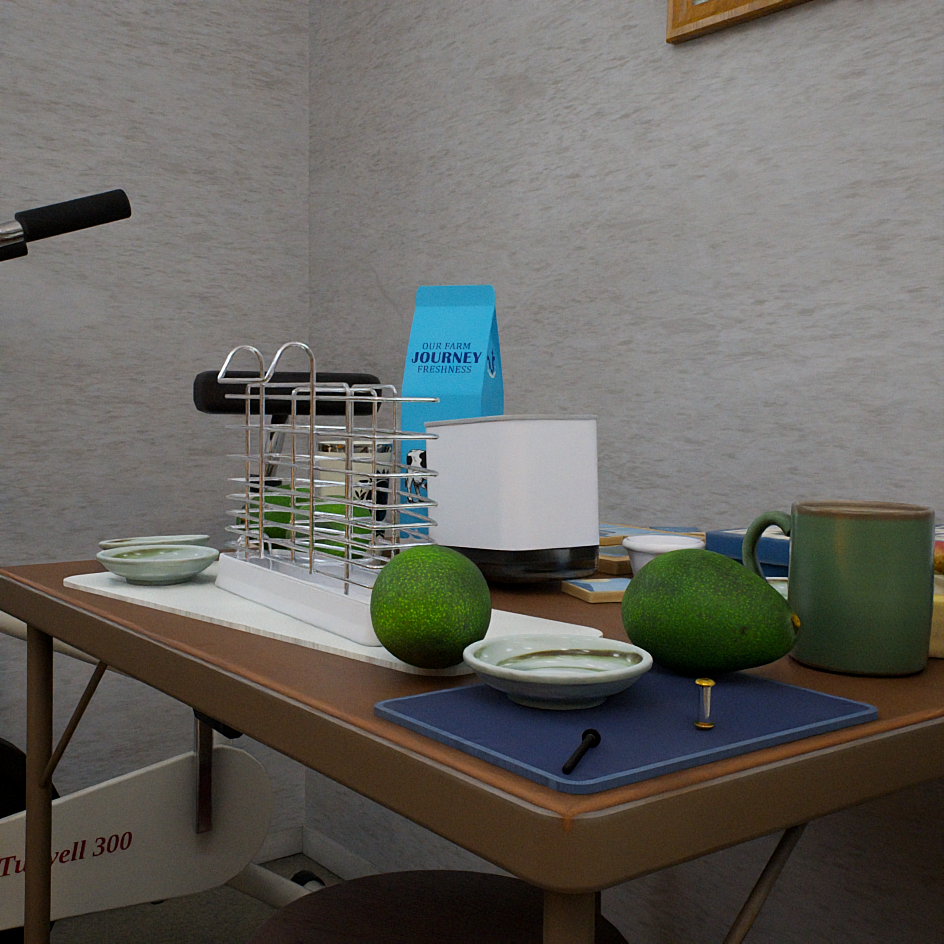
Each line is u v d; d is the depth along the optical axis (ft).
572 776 1.553
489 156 5.673
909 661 2.196
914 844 3.960
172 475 6.623
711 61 4.571
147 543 3.301
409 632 2.026
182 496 6.666
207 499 6.760
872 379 4.035
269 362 6.955
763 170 4.382
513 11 5.507
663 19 4.764
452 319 3.640
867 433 4.055
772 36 4.343
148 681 2.498
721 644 2.020
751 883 4.507
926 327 3.875
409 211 6.222
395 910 3.062
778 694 2.005
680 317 4.719
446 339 3.615
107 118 6.303
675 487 4.760
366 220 6.559
